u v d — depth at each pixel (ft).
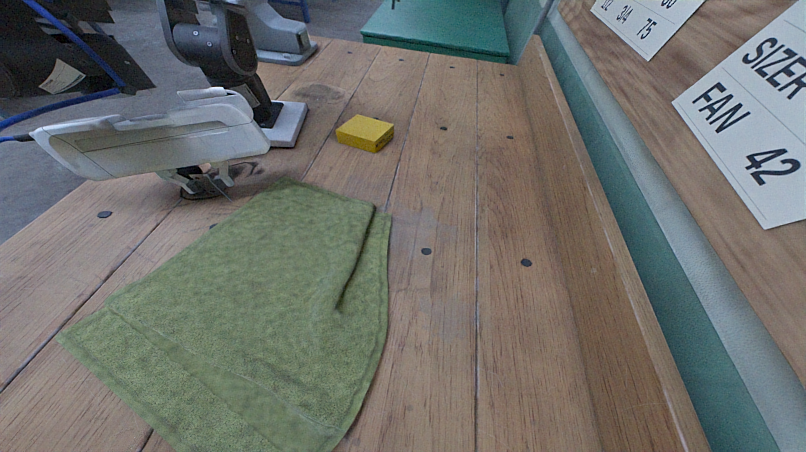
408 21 3.019
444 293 1.061
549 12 2.350
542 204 1.429
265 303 0.948
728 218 0.667
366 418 0.794
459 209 1.343
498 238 1.258
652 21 1.041
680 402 0.658
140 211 1.140
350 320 0.933
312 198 1.263
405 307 1.010
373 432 0.776
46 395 0.749
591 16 1.514
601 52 1.346
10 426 0.704
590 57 1.436
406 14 3.162
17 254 0.976
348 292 1.004
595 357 0.906
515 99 2.125
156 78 6.679
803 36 0.592
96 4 0.685
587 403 0.880
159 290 0.929
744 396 0.618
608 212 1.043
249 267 1.023
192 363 0.816
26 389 0.752
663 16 0.993
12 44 0.592
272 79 1.914
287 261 1.055
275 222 1.159
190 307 0.906
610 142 1.237
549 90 1.710
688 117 0.816
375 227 1.200
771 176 0.597
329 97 1.850
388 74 2.153
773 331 0.549
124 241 1.051
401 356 0.906
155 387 0.772
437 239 1.217
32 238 1.018
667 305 0.831
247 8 1.824
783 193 0.572
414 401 0.833
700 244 0.776
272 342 0.875
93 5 0.680
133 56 7.200
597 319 0.931
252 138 1.030
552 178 1.441
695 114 0.797
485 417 0.827
